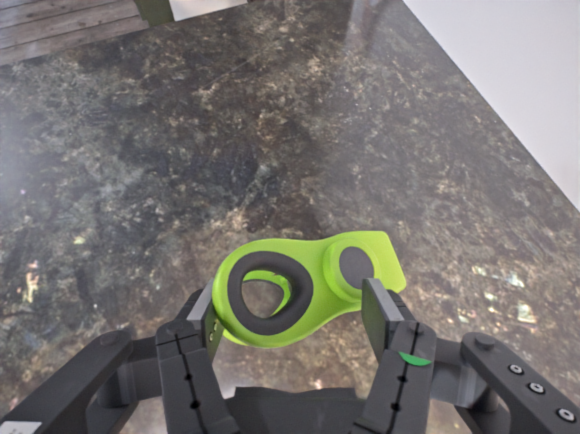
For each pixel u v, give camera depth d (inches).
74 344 11.93
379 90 17.27
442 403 11.65
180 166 15.01
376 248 6.74
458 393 3.73
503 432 3.44
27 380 11.43
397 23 19.36
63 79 16.73
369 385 11.79
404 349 3.64
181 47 17.92
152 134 15.63
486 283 13.42
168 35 18.24
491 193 15.09
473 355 3.57
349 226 14.17
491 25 15.49
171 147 15.39
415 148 15.91
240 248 5.30
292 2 19.73
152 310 12.50
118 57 17.46
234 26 18.73
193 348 3.69
